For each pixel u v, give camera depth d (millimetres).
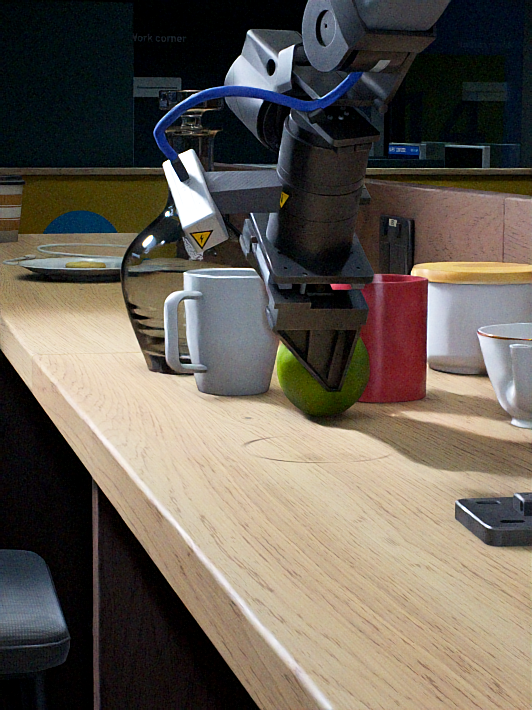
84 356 1658
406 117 16267
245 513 991
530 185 7081
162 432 1251
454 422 1302
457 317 1536
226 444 1206
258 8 10660
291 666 716
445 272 1536
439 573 861
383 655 727
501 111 16484
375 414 1336
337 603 805
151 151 10616
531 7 7424
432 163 8159
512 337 1330
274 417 1319
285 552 901
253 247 1261
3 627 1843
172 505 1011
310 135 1176
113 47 6734
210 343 1411
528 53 7469
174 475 1097
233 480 1083
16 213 3250
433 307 1549
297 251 1223
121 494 1143
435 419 1315
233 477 1093
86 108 6740
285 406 1371
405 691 680
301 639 749
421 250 2018
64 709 3619
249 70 1240
